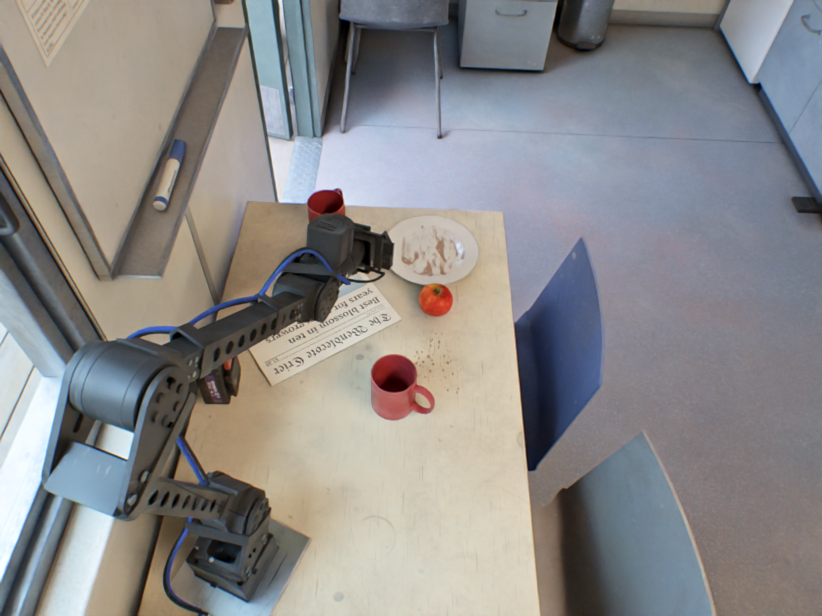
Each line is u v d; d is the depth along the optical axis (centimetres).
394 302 133.7
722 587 171.3
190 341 65.3
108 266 81.0
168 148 99.3
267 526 94.0
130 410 52.8
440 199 262.1
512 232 251.5
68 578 73.9
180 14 103.3
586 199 264.5
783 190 271.3
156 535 106.5
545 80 317.4
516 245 247.2
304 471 110.3
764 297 234.4
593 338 126.1
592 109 303.5
